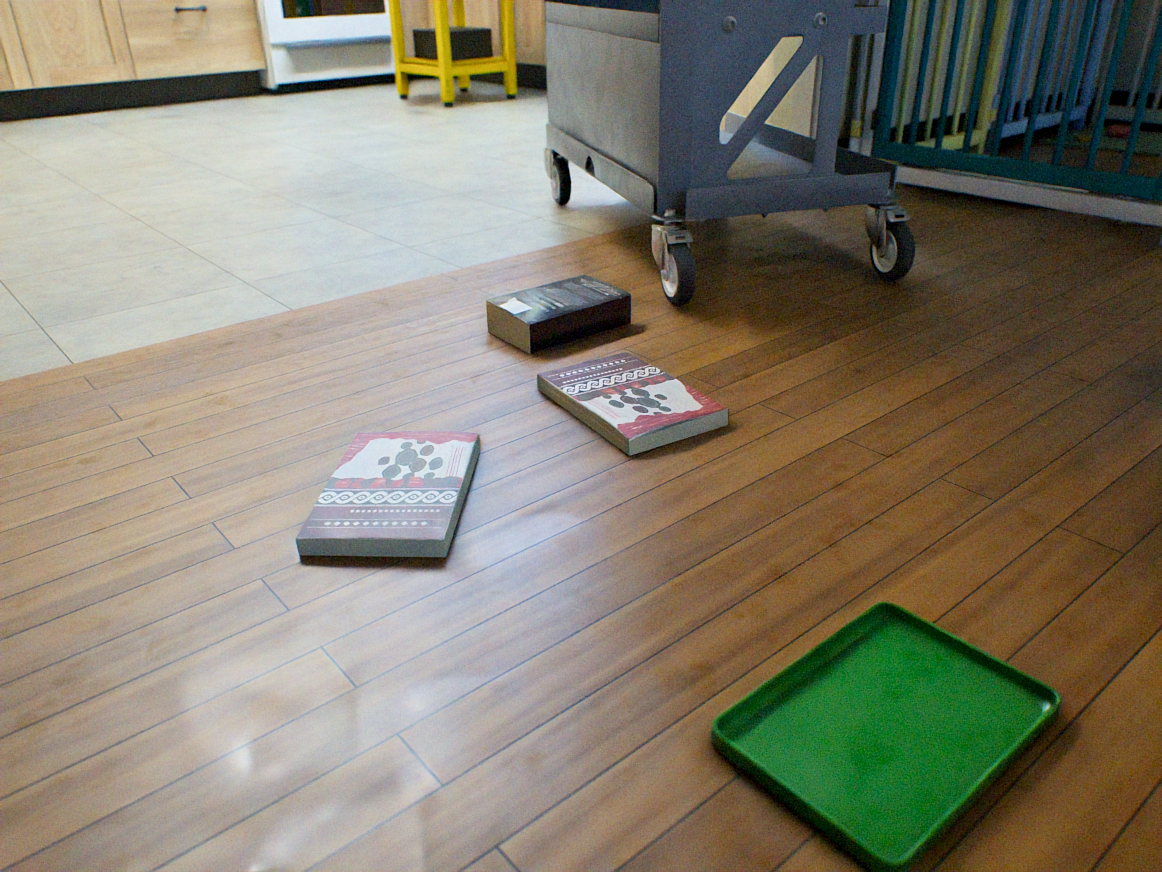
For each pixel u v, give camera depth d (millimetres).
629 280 1442
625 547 780
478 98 3510
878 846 509
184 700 627
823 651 646
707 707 610
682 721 600
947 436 949
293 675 647
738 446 939
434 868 506
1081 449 918
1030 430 957
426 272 1503
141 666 659
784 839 517
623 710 610
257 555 782
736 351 1169
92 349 1224
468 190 2054
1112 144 2328
